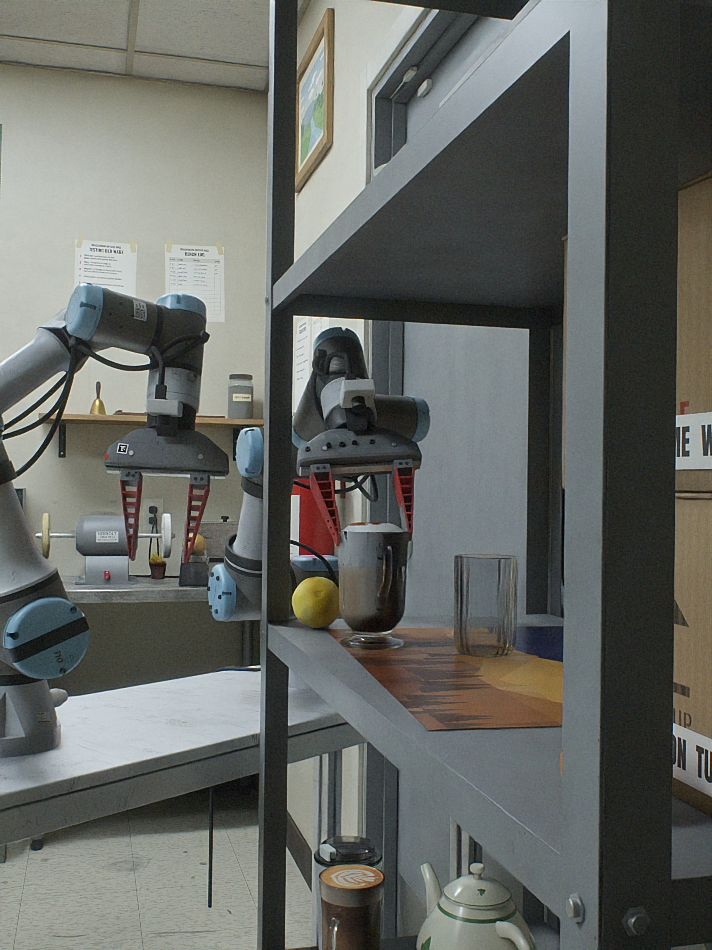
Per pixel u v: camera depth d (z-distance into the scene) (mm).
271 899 1283
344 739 1443
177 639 3684
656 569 442
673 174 445
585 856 445
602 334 437
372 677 908
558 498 1360
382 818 2324
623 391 438
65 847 3125
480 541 1858
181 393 1177
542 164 766
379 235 989
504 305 1360
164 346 1173
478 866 1171
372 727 789
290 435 1293
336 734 1430
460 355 1973
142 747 1231
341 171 2633
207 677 1682
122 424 3594
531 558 1378
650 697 441
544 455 1384
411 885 2220
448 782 622
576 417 460
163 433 1164
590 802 441
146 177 3664
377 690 851
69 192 3595
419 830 2172
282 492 1290
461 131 617
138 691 1561
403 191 743
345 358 1160
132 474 1162
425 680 892
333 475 1156
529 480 1378
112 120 3635
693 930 449
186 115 3703
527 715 760
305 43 3111
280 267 1291
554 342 1379
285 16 1294
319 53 2874
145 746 1236
